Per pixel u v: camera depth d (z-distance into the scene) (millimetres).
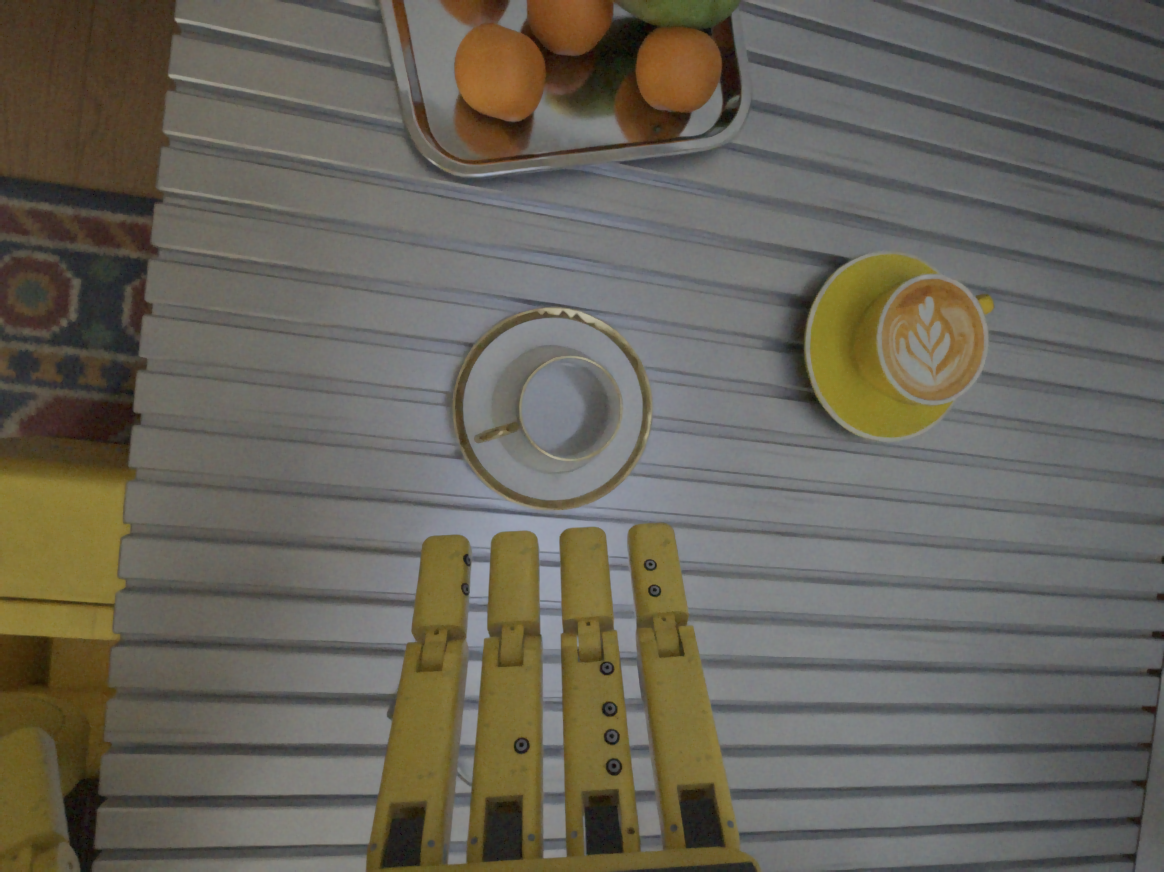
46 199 1011
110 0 1022
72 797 460
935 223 514
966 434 528
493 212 439
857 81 499
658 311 467
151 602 404
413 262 429
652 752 140
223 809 418
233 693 428
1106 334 555
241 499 413
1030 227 534
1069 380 548
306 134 412
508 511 454
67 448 830
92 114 1024
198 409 405
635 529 180
